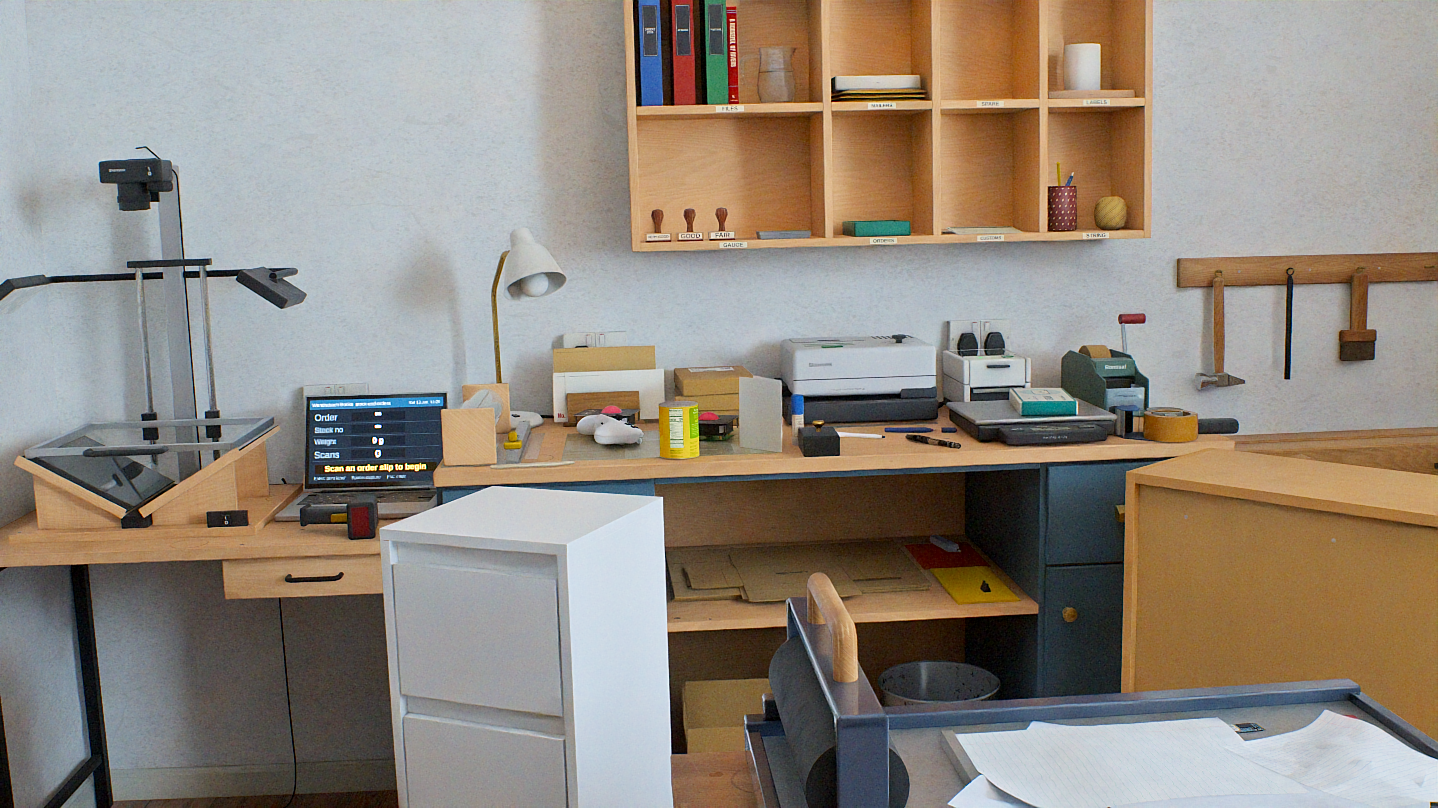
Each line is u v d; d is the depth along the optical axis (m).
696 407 2.662
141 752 3.291
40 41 3.046
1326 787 1.286
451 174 3.154
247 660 3.278
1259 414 3.374
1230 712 1.501
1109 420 2.765
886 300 3.267
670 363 3.251
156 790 3.292
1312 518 2.205
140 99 3.080
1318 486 2.266
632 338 3.237
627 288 3.220
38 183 3.089
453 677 1.921
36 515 2.949
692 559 3.125
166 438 3.191
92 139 3.085
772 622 2.715
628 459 2.673
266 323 3.171
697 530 3.292
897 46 3.178
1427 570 2.078
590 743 1.898
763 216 3.211
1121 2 3.136
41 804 2.974
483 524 1.943
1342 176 3.305
